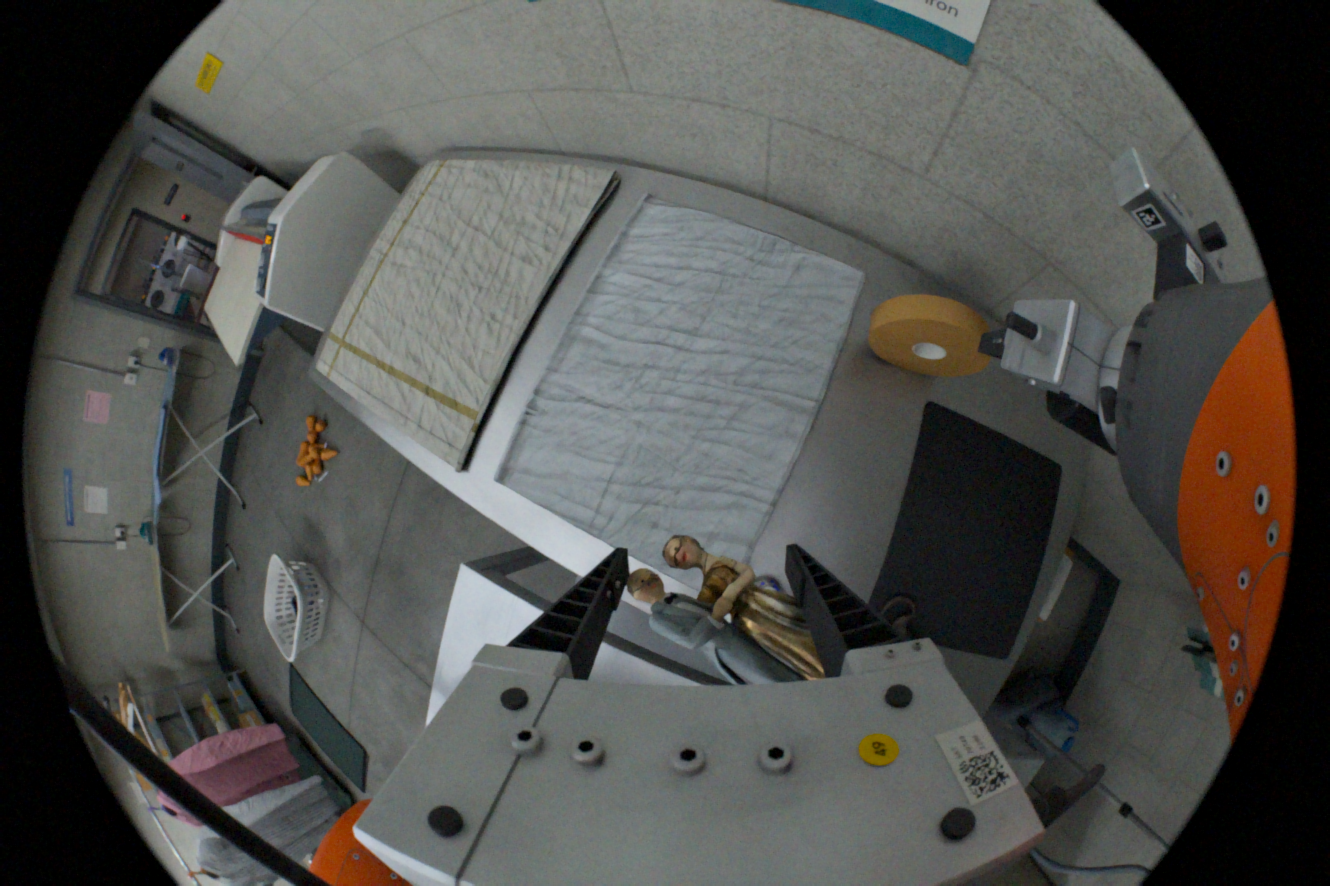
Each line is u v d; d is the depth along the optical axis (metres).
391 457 1.609
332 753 1.657
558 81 0.399
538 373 0.551
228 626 2.024
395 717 1.552
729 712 0.069
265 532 1.843
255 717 1.685
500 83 0.418
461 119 0.540
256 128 0.493
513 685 0.077
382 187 0.717
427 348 0.588
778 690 0.073
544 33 0.296
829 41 0.207
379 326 0.618
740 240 0.509
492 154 0.614
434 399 0.577
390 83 0.408
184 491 1.521
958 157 0.259
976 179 0.269
